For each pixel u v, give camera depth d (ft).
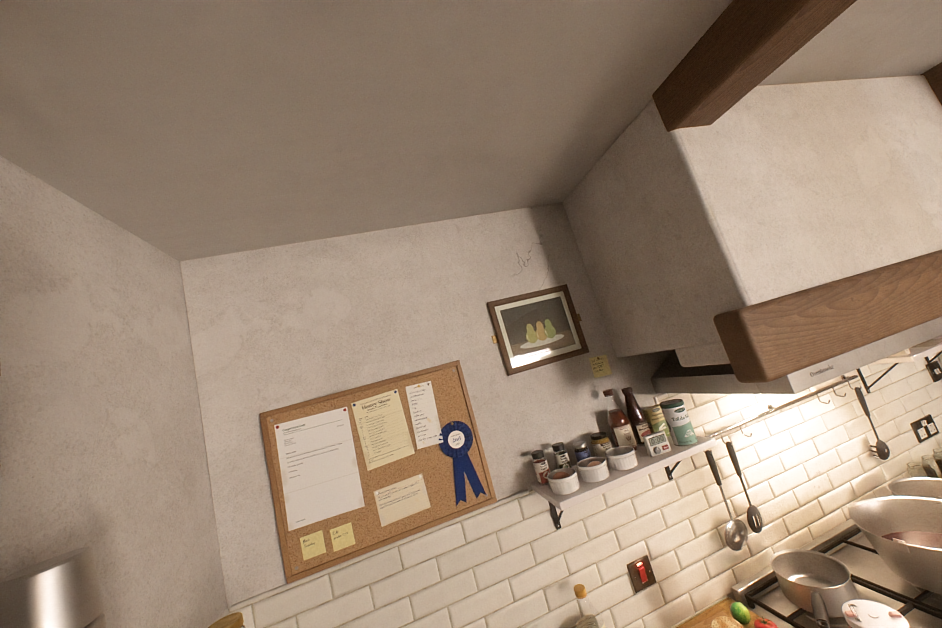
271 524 3.141
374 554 3.231
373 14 1.731
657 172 3.083
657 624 3.623
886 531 3.754
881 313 2.755
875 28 2.897
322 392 3.480
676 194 2.951
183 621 2.430
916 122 3.623
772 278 2.695
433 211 3.906
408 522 3.334
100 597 1.356
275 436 3.262
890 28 2.951
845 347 2.591
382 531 3.271
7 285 1.790
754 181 2.901
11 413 1.670
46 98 1.698
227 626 1.884
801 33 2.147
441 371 3.729
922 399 5.157
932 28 3.113
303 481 3.220
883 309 2.771
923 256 3.055
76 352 2.094
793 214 2.910
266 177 2.649
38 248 2.009
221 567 2.998
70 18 1.430
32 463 1.710
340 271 3.791
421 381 3.661
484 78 2.301
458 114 2.555
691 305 3.055
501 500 3.577
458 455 3.548
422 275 3.979
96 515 1.974
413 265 3.984
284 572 3.081
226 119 2.076
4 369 1.685
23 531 1.604
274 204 2.998
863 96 3.526
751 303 2.599
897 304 2.819
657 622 3.627
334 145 2.519
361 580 3.160
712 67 2.439
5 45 1.458
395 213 3.717
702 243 2.825
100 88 1.720
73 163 2.084
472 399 3.778
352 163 2.760
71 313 2.123
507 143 3.056
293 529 3.114
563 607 3.473
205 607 2.683
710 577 3.869
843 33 2.848
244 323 3.471
